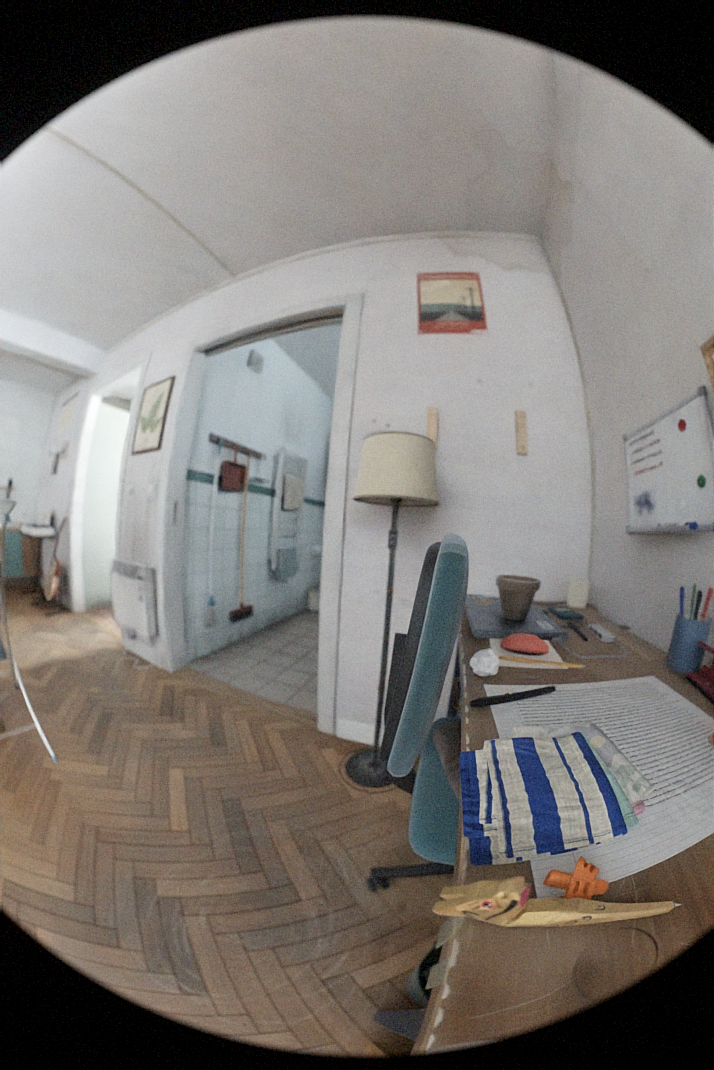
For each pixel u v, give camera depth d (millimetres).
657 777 124
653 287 325
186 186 559
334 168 635
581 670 391
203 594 1829
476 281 1001
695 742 136
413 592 1103
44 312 954
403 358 1105
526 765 187
